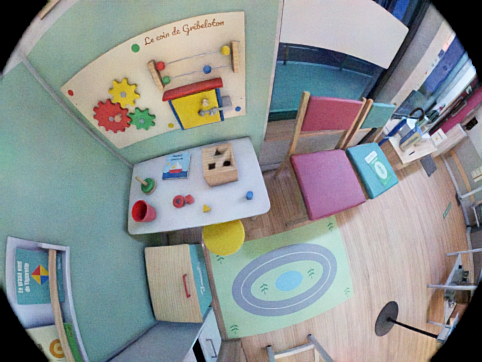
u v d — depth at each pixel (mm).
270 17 262
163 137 657
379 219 996
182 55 328
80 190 366
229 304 821
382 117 607
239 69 421
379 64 471
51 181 230
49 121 206
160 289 585
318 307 753
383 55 404
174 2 178
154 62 310
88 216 386
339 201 656
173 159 746
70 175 321
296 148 1037
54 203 233
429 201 966
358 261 869
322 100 504
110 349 179
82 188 378
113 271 426
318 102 512
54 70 142
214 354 461
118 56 245
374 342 449
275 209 1120
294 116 883
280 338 668
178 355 278
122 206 629
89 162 431
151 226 606
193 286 602
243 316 774
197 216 625
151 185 663
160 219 621
